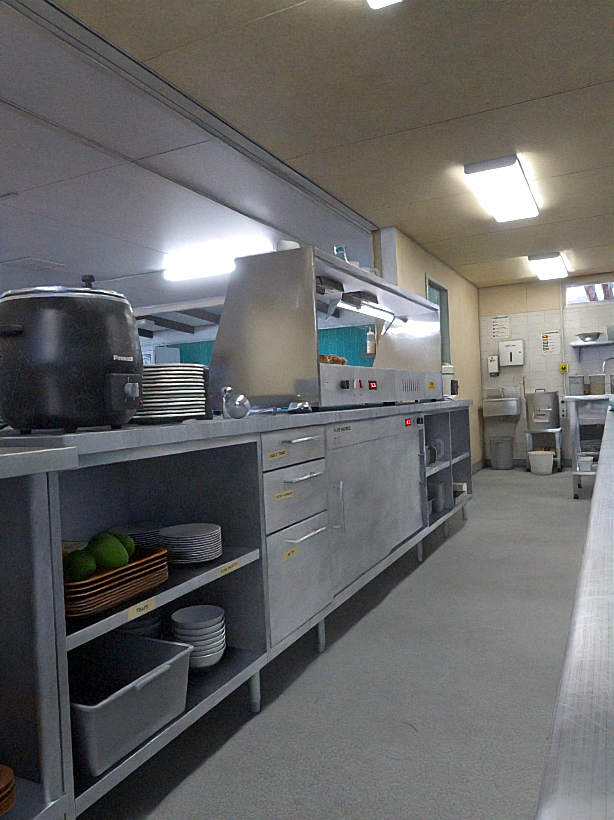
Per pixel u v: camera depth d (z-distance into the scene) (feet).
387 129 10.509
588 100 9.785
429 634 8.325
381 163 12.016
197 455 6.676
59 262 18.746
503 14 7.457
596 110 10.151
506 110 10.000
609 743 0.381
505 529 14.459
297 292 8.197
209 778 5.339
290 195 13.635
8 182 12.104
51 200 13.241
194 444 5.398
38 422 4.393
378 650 7.876
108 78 8.484
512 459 25.645
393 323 14.473
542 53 8.361
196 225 15.568
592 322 24.834
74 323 4.356
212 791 5.157
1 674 4.252
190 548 5.705
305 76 8.670
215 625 5.898
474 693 6.631
